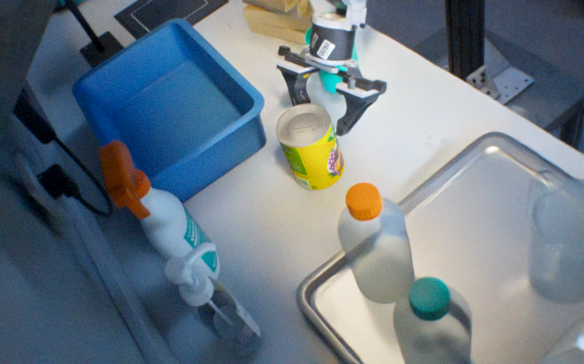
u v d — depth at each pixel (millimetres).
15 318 376
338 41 652
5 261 434
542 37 2006
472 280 627
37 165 826
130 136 944
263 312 682
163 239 627
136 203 558
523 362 558
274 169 812
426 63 851
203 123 909
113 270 705
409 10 2303
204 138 888
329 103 859
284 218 756
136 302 695
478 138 712
